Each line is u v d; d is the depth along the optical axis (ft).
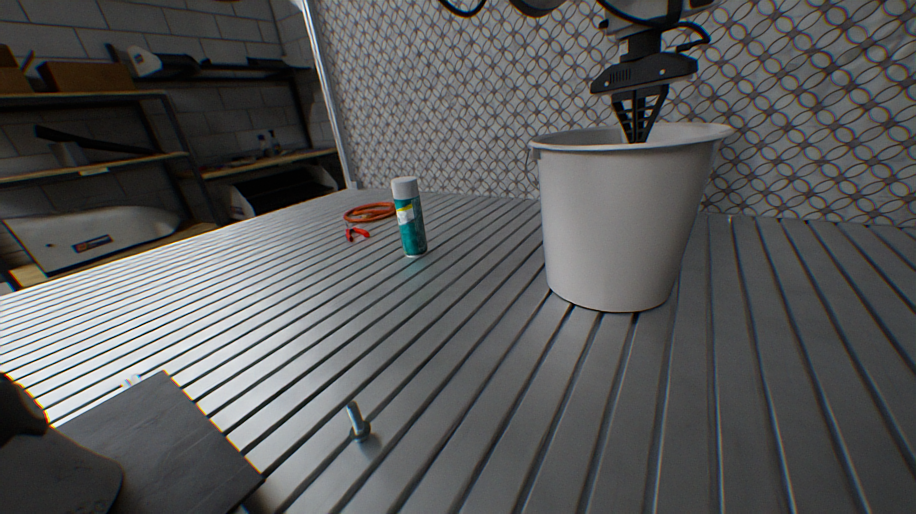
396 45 3.878
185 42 9.283
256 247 3.176
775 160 2.462
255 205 10.021
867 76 2.068
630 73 1.491
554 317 1.720
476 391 1.336
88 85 7.010
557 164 1.522
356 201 4.475
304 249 2.997
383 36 3.927
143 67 8.161
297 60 10.890
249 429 1.271
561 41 2.920
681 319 1.606
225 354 1.711
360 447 1.156
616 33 1.459
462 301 1.946
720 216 2.734
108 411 1.314
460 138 3.910
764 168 2.514
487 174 3.905
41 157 7.496
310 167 11.968
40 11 7.172
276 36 11.257
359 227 3.425
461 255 2.539
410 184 2.365
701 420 1.122
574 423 1.159
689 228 1.538
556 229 1.696
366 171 5.096
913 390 1.145
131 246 7.673
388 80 4.151
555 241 1.740
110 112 8.285
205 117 9.956
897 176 2.166
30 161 7.377
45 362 1.804
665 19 1.368
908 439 1.001
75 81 6.848
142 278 2.753
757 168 2.537
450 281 2.183
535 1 1.438
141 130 8.813
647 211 1.405
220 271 2.724
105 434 1.212
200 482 1.010
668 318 1.627
